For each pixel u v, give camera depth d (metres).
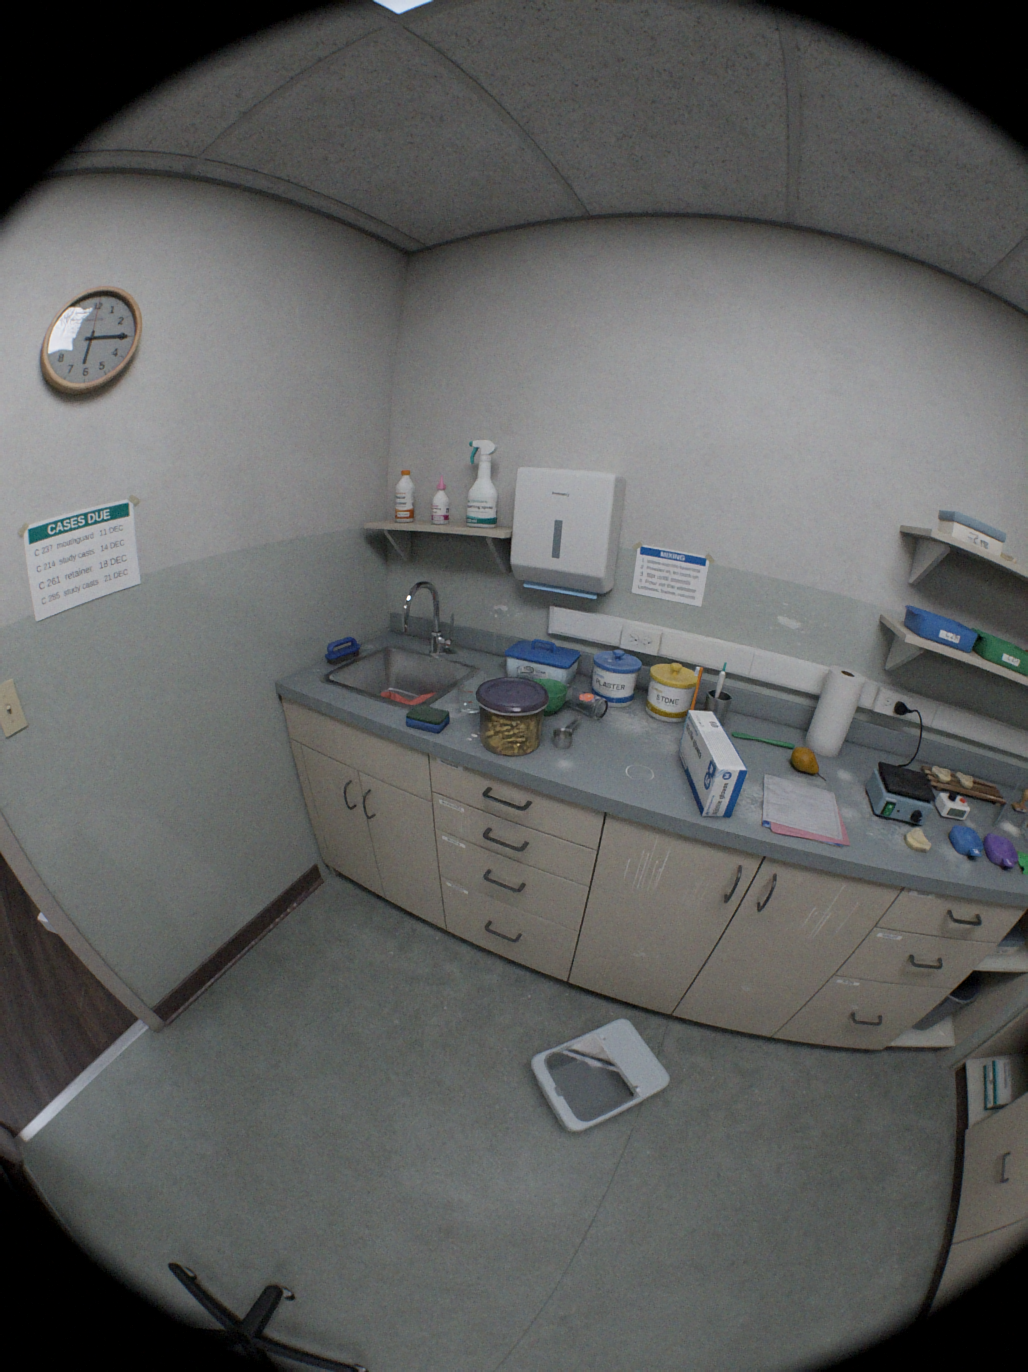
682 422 1.053
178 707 0.938
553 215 0.832
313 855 1.561
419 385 1.280
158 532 0.762
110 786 0.753
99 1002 0.768
